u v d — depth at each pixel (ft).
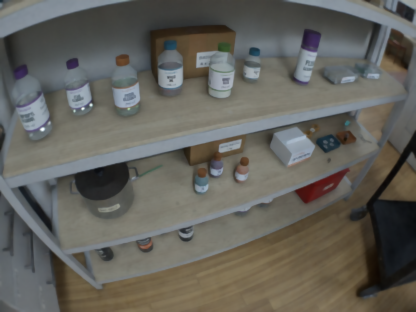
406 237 3.326
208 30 2.064
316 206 4.156
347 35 3.024
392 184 5.130
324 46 3.025
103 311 2.867
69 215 2.380
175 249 3.450
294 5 2.430
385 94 2.563
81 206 2.490
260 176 3.033
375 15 1.586
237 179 2.903
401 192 4.941
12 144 1.476
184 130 1.720
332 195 4.348
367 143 3.691
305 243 4.029
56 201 2.480
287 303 3.216
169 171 2.984
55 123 1.684
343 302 3.134
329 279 3.490
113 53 2.104
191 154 2.933
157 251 3.394
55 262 3.280
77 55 1.947
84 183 2.247
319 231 4.210
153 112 1.843
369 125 6.896
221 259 3.774
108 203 2.241
